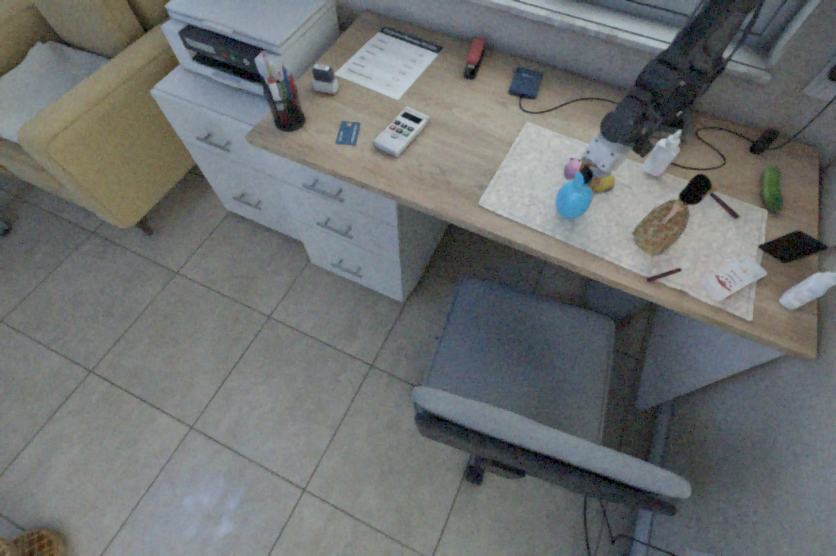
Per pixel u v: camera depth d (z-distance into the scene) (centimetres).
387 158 107.1
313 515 133.5
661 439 140.5
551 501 137.1
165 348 158.2
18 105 153.0
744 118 115.6
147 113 153.0
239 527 131.4
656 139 112.9
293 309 167.2
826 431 82.1
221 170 155.2
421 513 134.5
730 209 100.3
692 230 98.2
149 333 160.8
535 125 113.7
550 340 115.5
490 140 111.1
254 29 118.7
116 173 151.0
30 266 173.3
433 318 166.9
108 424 144.8
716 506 103.3
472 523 133.6
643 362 160.5
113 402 148.4
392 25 134.4
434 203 100.6
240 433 144.6
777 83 105.6
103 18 147.0
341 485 137.8
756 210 101.6
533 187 103.2
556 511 135.8
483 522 133.8
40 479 136.3
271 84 100.1
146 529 130.5
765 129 115.6
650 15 112.4
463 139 111.0
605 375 111.9
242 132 127.5
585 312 120.2
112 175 149.9
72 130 133.2
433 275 176.3
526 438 62.1
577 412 105.8
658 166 103.1
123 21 149.2
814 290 82.5
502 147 110.0
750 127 116.1
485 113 116.0
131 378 152.5
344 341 161.4
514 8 115.2
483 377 109.1
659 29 111.0
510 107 117.4
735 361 104.4
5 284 169.1
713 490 106.7
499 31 125.2
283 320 164.8
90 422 145.0
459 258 180.6
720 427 114.4
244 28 118.8
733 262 91.9
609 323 118.8
